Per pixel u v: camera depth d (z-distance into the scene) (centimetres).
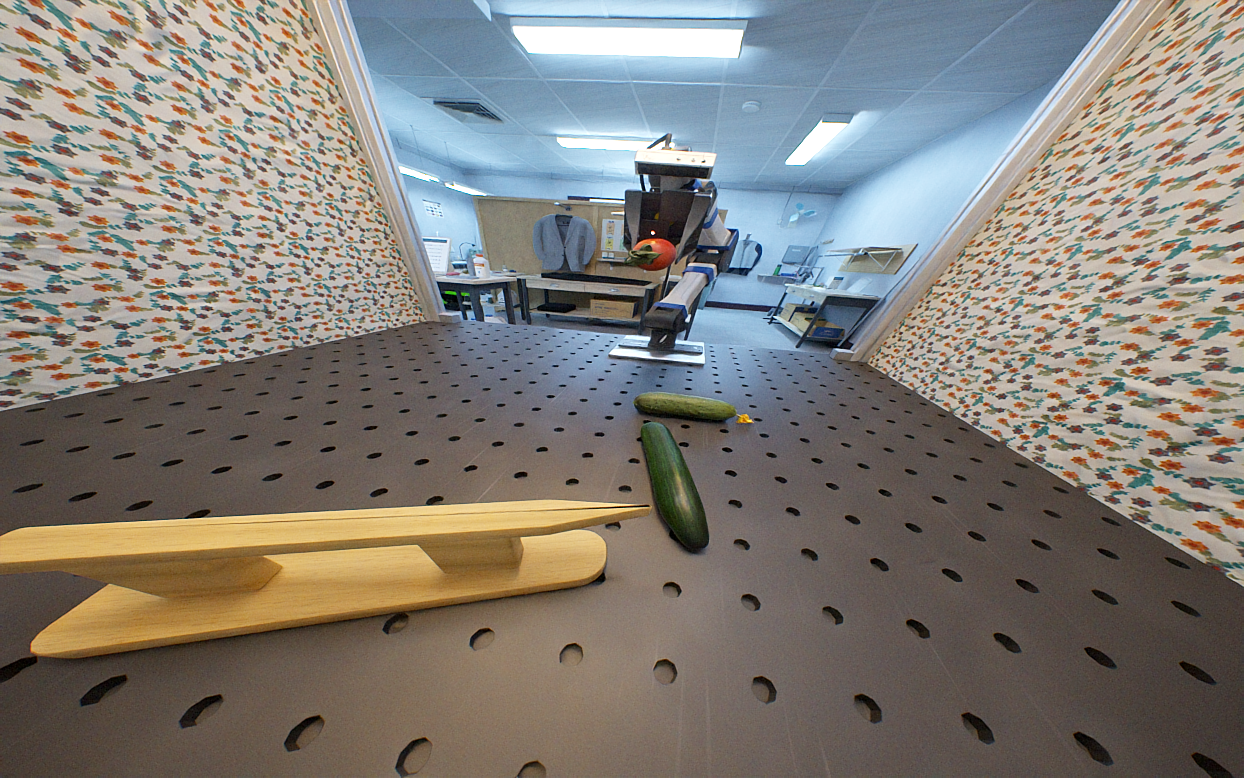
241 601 17.6
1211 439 28.2
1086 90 45.5
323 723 15.0
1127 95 41.7
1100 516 31.6
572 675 16.8
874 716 16.4
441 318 89.9
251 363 53.1
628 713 15.5
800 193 455.4
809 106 232.0
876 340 77.1
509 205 312.4
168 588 16.5
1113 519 31.3
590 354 71.4
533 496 28.8
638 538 25.3
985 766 14.6
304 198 56.4
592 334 89.6
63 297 37.2
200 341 48.9
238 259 50.5
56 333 37.4
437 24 174.4
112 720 14.1
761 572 23.2
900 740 15.3
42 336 36.6
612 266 340.9
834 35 161.0
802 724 15.6
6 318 34.4
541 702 15.7
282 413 39.1
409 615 18.9
